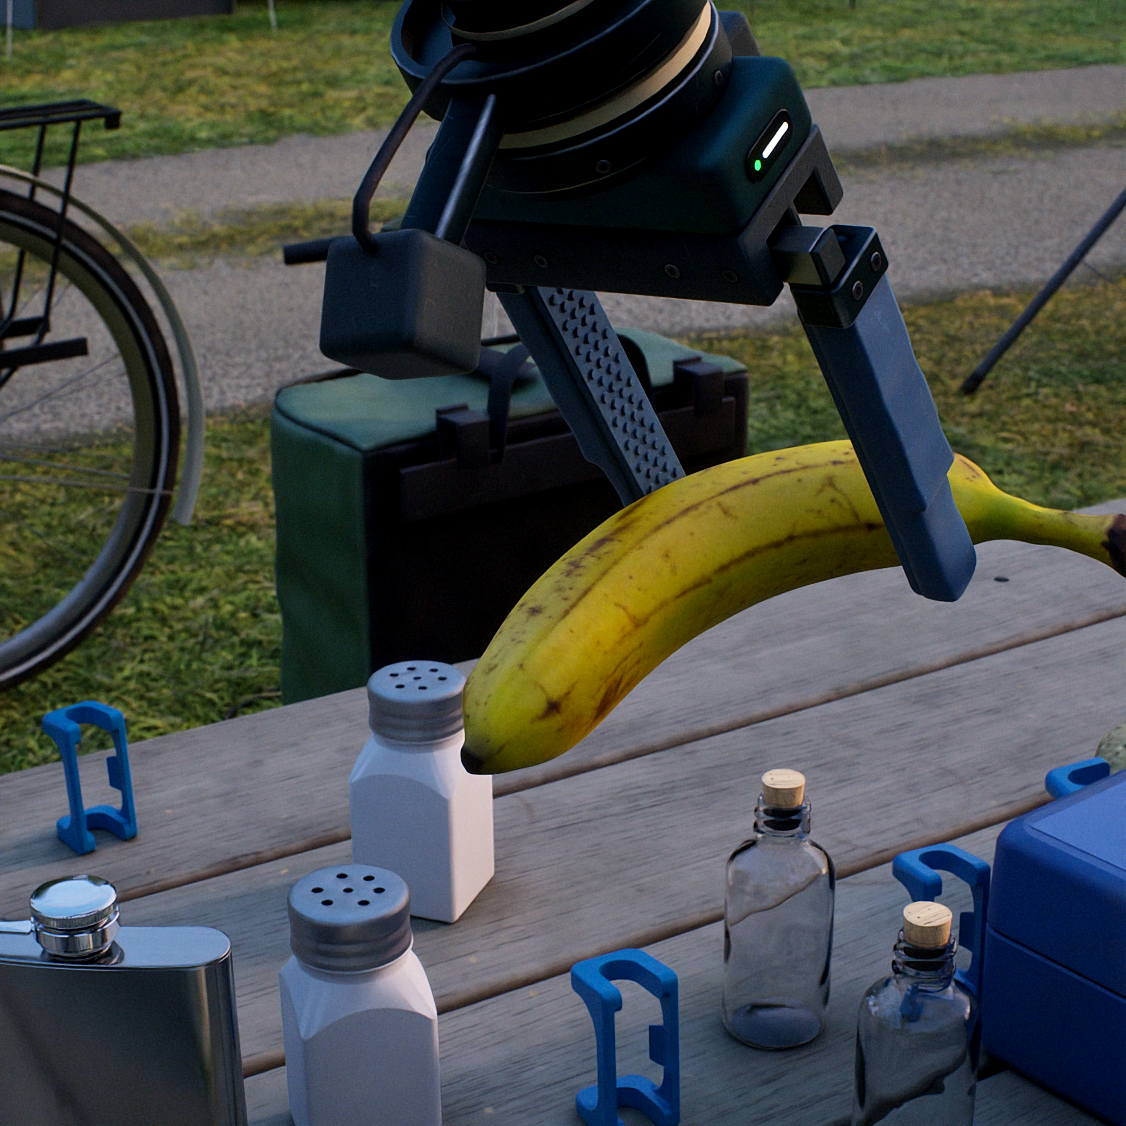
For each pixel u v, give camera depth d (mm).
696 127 436
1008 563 1230
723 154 429
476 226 483
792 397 4232
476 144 415
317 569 1292
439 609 1301
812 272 448
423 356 399
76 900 591
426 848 837
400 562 1273
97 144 7336
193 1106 608
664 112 429
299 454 1281
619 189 445
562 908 859
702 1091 736
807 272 449
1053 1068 723
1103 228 4145
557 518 1336
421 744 827
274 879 883
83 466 3870
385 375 417
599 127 429
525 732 499
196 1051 601
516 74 414
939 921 646
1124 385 4314
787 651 1109
